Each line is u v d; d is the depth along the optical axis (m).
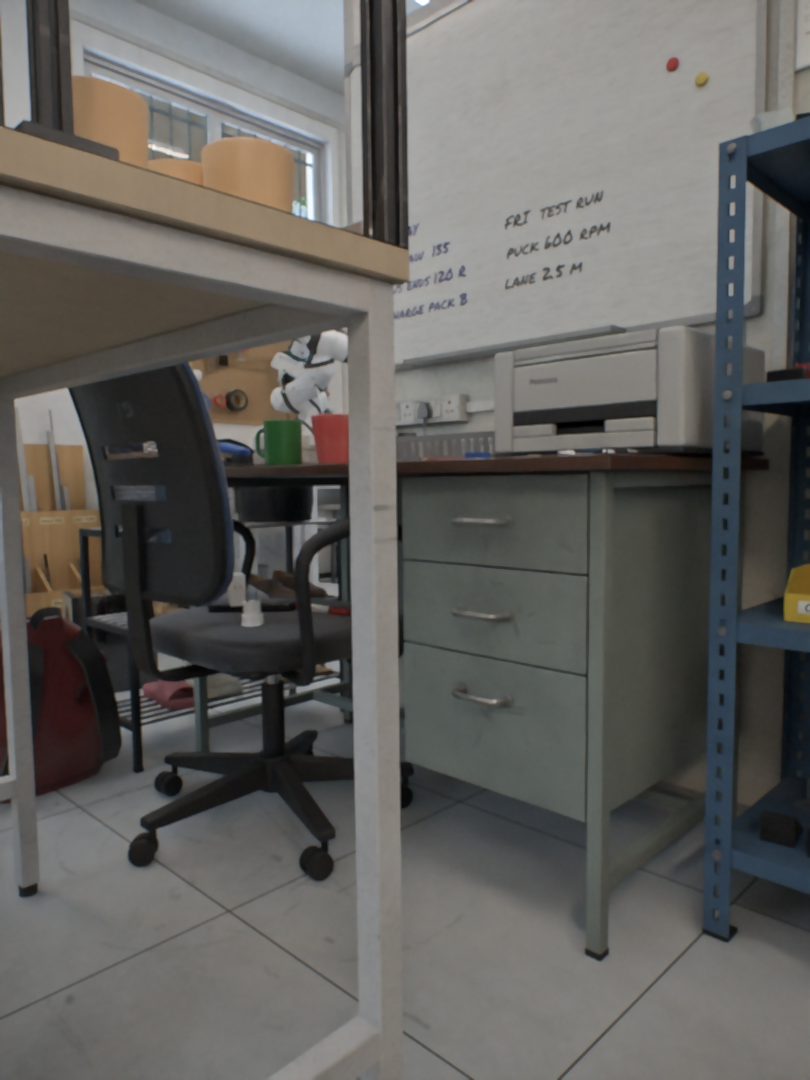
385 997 0.703
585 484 1.102
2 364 1.095
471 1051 0.959
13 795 1.304
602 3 1.622
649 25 1.554
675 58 1.512
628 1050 0.957
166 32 3.813
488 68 1.839
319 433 1.489
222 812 1.667
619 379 1.220
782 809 1.301
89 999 1.064
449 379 2.006
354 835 1.551
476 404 1.926
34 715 1.695
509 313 1.843
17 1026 1.012
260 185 0.639
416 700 1.370
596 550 1.094
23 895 1.329
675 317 1.557
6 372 1.174
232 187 0.637
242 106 4.144
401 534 1.450
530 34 1.751
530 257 1.791
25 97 3.360
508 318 1.846
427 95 1.978
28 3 0.473
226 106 4.138
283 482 2.053
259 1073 0.927
